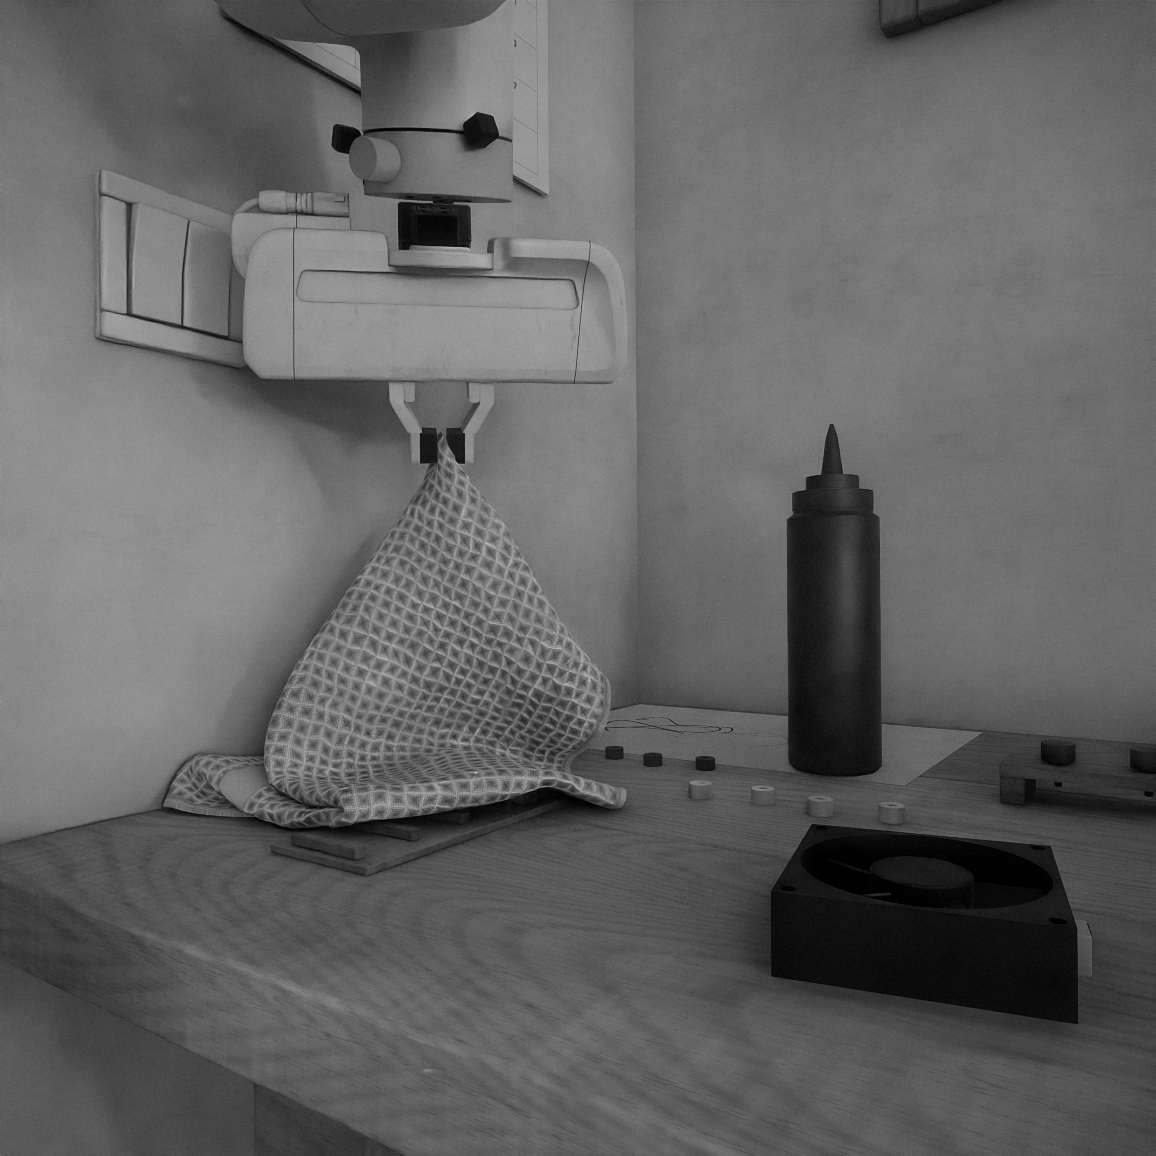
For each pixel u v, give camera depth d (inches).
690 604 33.72
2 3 16.75
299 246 17.95
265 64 21.40
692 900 13.25
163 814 18.37
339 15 14.67
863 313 30.13
